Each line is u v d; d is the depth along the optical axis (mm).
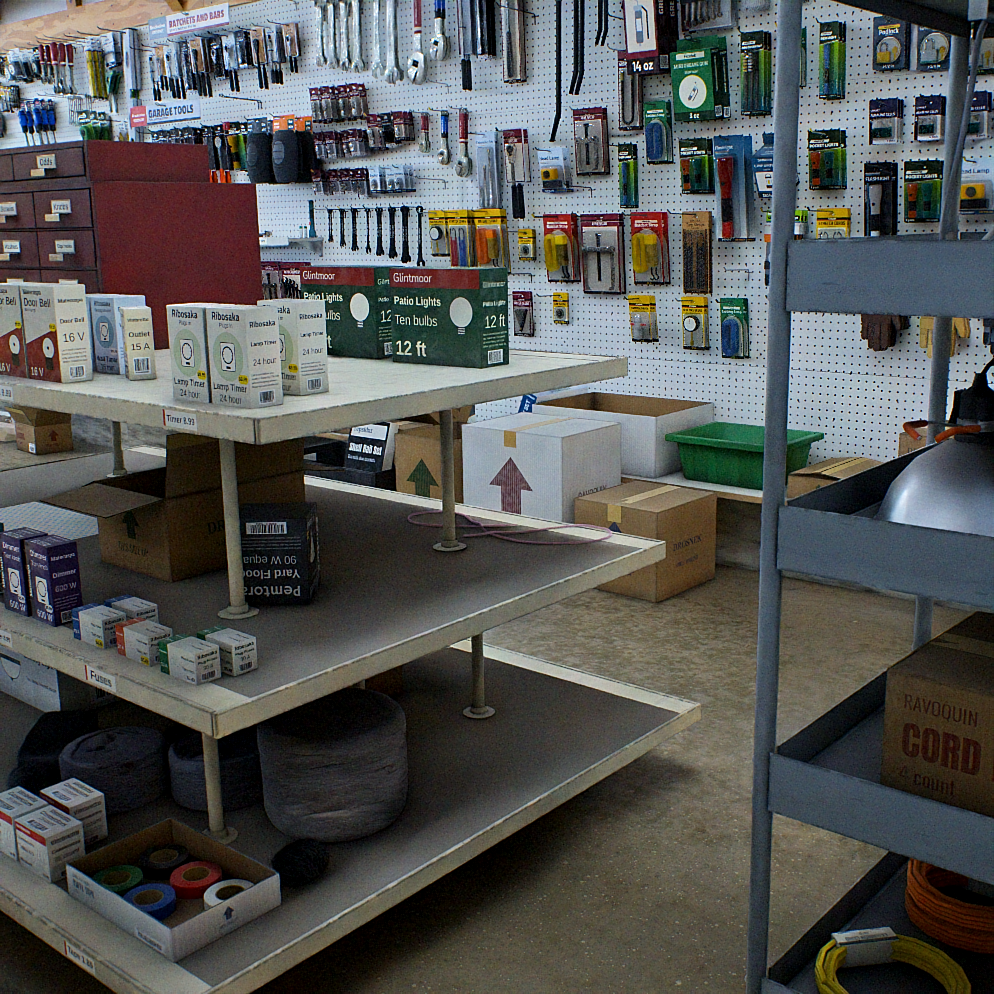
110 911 1640
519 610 1895
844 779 1347
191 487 2012
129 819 1934
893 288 1207
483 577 2011
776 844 2113
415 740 2211
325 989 1735
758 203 3838
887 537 1260
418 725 2277
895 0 1394
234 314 1546
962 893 1729
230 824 1912
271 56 5103
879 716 1615
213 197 2392
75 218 2247
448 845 1836
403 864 1784
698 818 2210
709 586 3600
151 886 1693
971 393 1356
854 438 3772
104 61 5925
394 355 2060
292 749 1799
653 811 2240
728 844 2116
